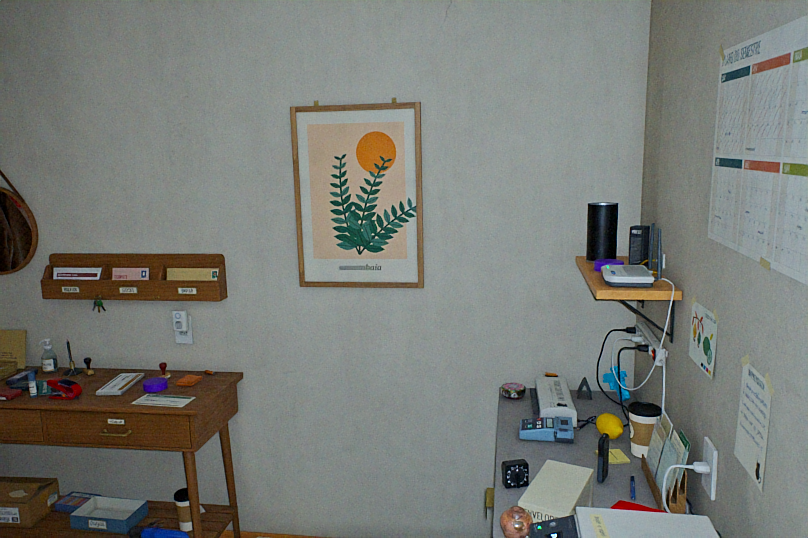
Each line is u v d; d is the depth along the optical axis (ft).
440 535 8.951
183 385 8.514
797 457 3.554
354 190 8.220
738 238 4.445
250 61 8.181
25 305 9.362
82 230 8.998
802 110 3.510
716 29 4.988
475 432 8.592
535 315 8.174
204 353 9.038
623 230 7.810
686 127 5.781
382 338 8.567
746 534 4.309
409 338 8.505
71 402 8.055
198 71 8.315
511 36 7.619
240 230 8.618
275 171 8.390
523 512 4.742
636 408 6.382
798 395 3.539
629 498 5.668
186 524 8.571
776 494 3.830
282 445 9.100
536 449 6.611
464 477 8.735
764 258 3.997
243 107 8.304
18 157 8.952
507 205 7.981
